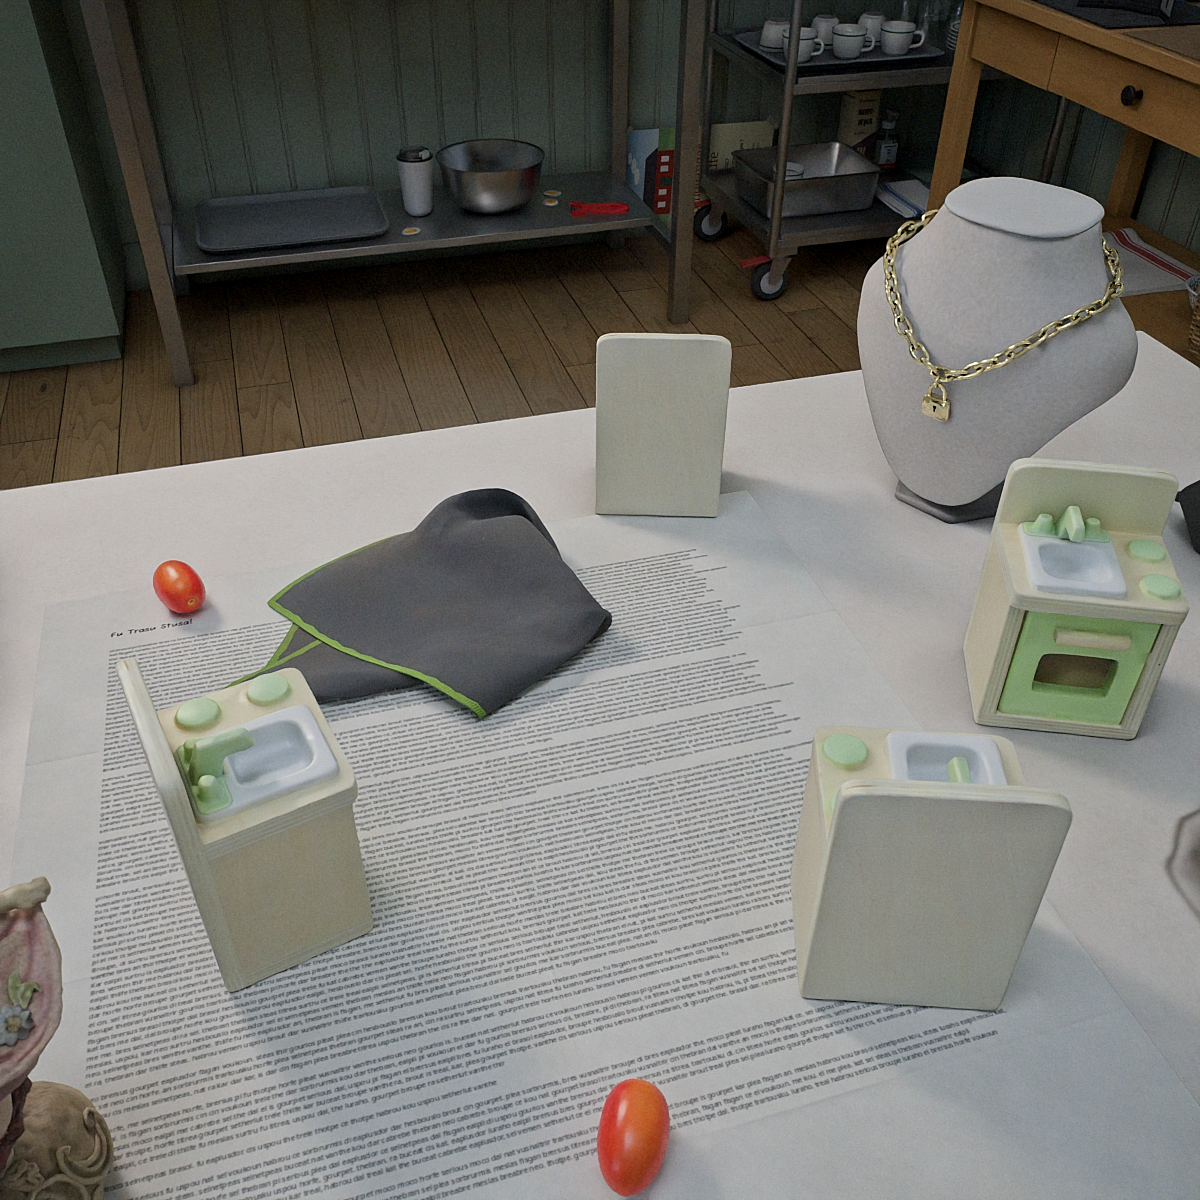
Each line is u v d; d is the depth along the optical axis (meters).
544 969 0.502
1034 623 0.577
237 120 2.725
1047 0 2.109
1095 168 2.848
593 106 2.946
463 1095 0.456
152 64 2.606
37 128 2.210
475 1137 0.443
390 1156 0.437
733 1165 0.435
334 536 0.760
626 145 2.960
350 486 0.808
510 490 0.805
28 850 0.552
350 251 2.586
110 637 0.677
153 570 0.729
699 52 2.377
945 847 0.424
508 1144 0.441
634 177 3.067
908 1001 0.485
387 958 0.506
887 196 2.931
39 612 0.696
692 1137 0.443
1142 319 2.259
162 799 0.415
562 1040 0.475
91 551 0.745
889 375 0.747
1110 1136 0.444
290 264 2.957
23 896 0.358
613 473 0.758
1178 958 0.508
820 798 0.459
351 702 0.634
